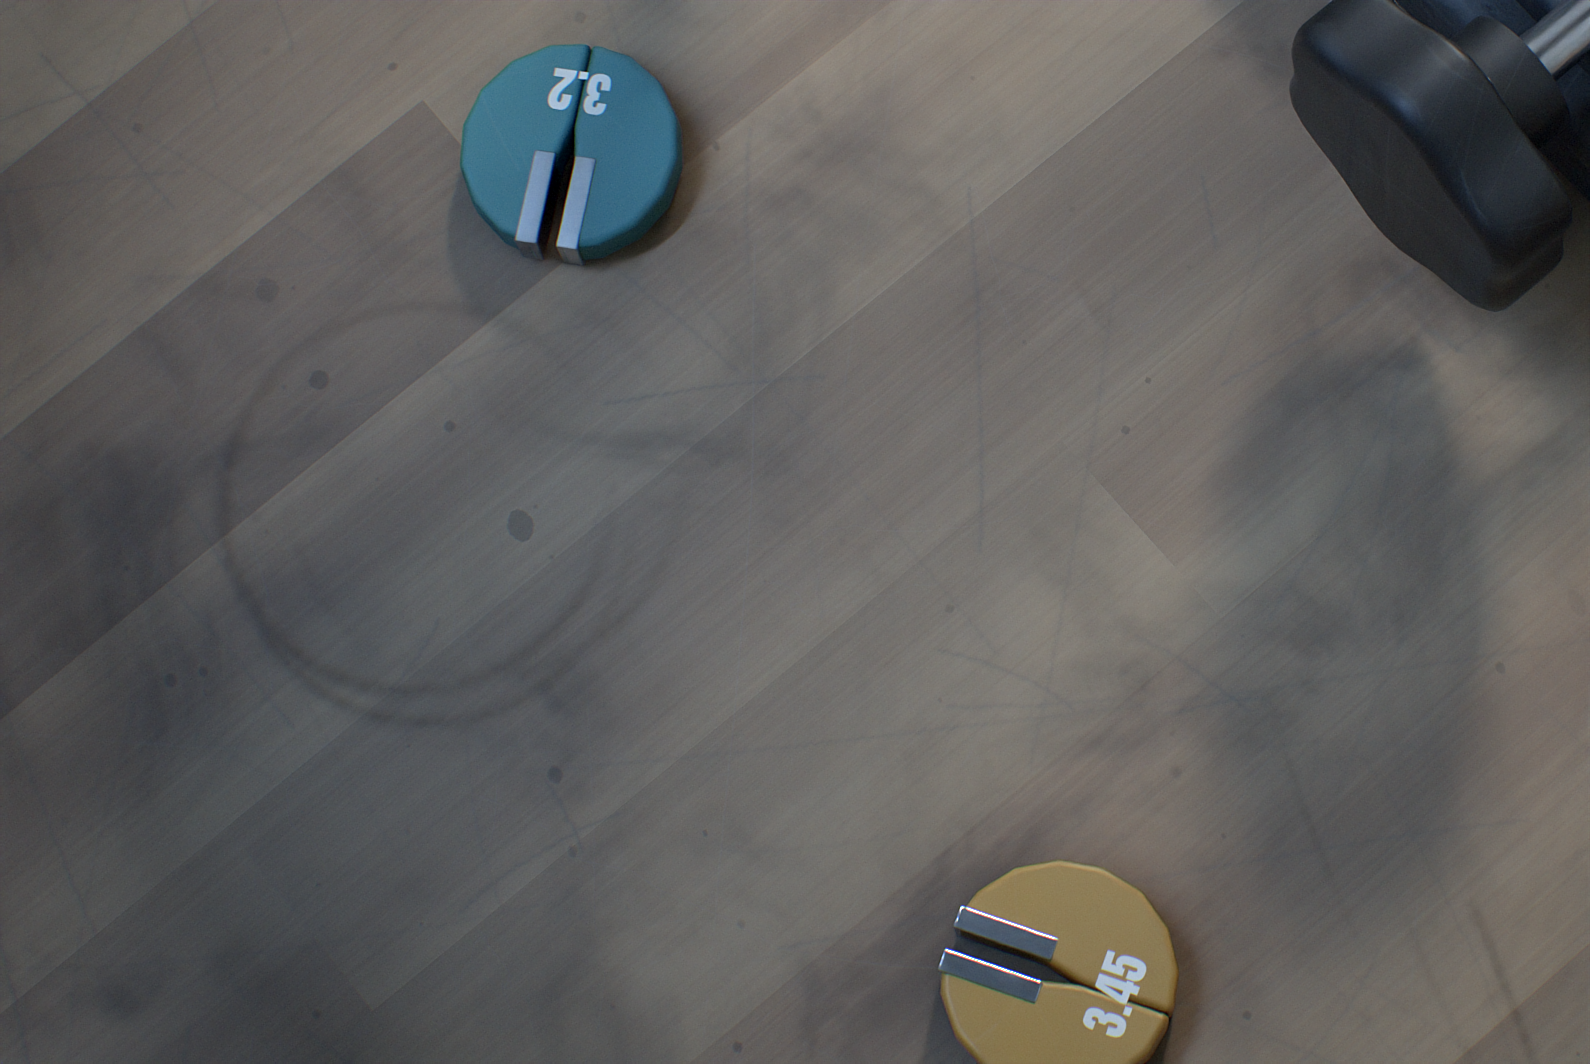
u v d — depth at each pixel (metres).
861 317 0.691
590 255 0.691
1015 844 0.661
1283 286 0.692
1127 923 0.647
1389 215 0.664
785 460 0.683
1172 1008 0.644
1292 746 0.666
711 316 0.691
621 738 0.667
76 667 0.671
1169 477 0.681
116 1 0.712
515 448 0.684
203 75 0.707
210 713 0.669
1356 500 0.679
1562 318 0.690
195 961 0.654
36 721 0.668
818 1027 0.651
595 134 0.693
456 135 0.702
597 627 0.673
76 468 0.683
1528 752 0.665
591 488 0.681
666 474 0.682
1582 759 0.664
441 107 0.704
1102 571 0.676
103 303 0.693
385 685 0.670
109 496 0.681
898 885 0.658
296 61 0.707
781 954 0.655
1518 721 0.667
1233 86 0.704
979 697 0.669
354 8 0.711
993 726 0.667
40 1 0.712
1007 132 0.702
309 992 0.653
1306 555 0.676
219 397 0.687
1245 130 0.701
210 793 0.664
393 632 0.673
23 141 0.703
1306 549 0.677
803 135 0.702
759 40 0.708
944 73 0.705
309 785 0.664
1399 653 0.671
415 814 0.663
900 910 0.657
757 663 0.671
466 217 0.697
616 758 0.666
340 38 0.709
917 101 0.704
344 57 0.707
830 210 0.697
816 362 0.688
